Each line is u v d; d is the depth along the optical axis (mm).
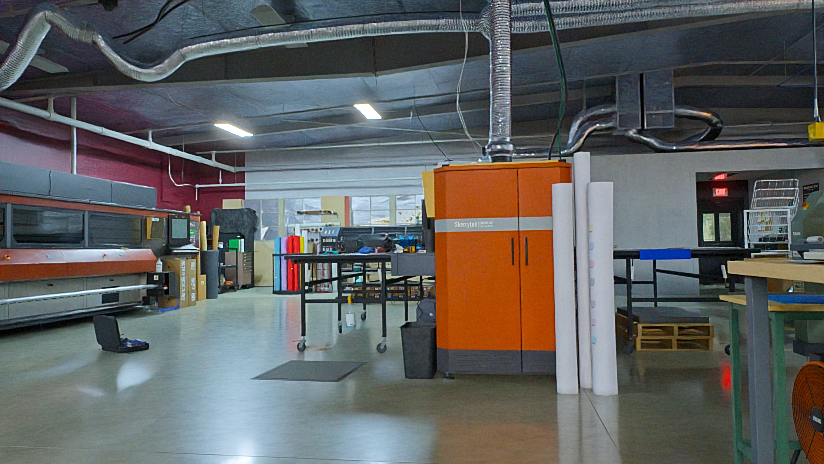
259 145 15350
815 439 1933
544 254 3933
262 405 3555
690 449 2665
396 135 15429
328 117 12956
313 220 15789
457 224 4031
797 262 1413
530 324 3933
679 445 2721
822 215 4320
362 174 15584
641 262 11166
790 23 9023
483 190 4011
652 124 11312
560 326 3736
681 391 3732
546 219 3939
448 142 15250
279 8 7293
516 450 2689
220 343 6037
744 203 14066
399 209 15411
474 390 3847
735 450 2110
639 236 11187
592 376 3740
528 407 3414
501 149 6172
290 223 15888
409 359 4223
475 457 2607
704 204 14498
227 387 4048
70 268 7631
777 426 1777
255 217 15842
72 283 8017
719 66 11190
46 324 7973
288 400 3665
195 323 7812
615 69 11006
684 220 11069
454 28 6802
